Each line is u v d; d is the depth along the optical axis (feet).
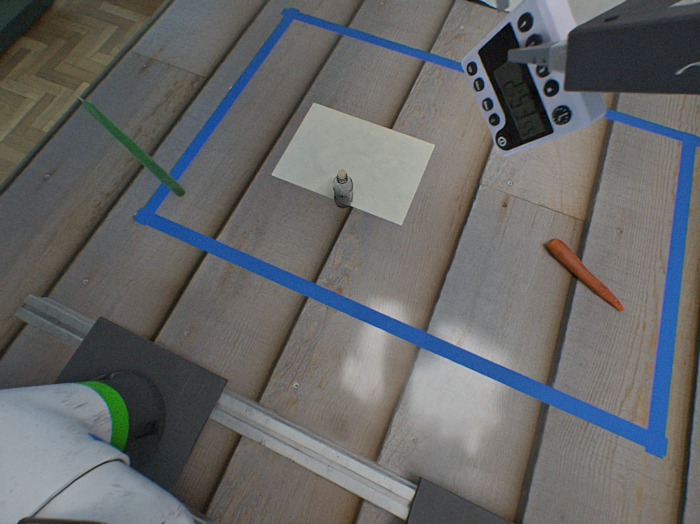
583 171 2.126
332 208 2.043
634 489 1.562
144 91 2.345
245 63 2.428
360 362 1.749
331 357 1.757
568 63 0.621
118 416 1.287
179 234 1.988
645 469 1.588
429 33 2.523
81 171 2.132
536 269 1.913
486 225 2.004
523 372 1.731
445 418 1.661
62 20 5.881
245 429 1.529
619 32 0.527
